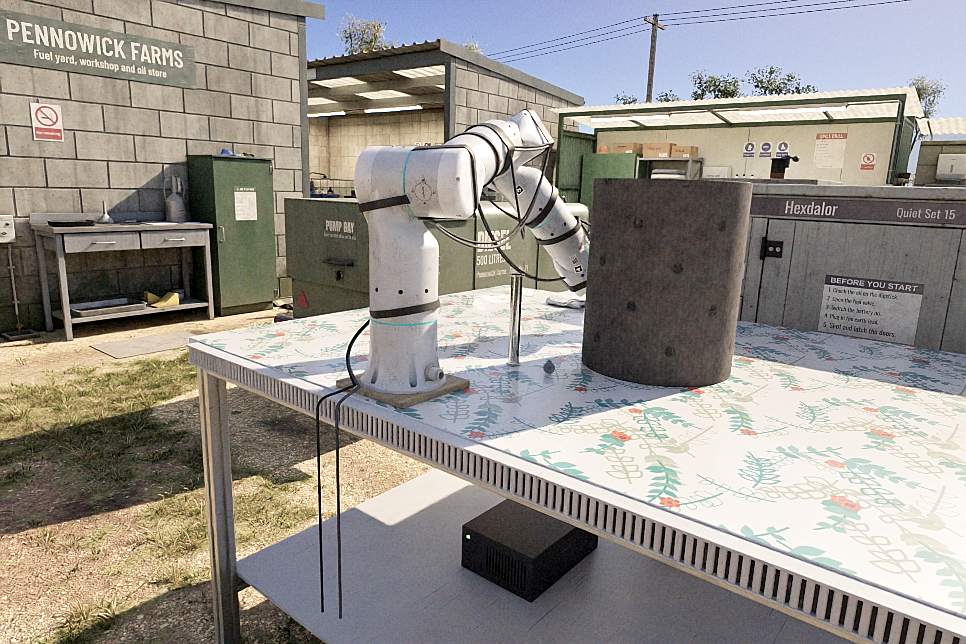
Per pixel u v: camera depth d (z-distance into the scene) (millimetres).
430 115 12251
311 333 1564
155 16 5300
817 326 1873
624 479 825
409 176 1029
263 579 1605
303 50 6432
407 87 9789
